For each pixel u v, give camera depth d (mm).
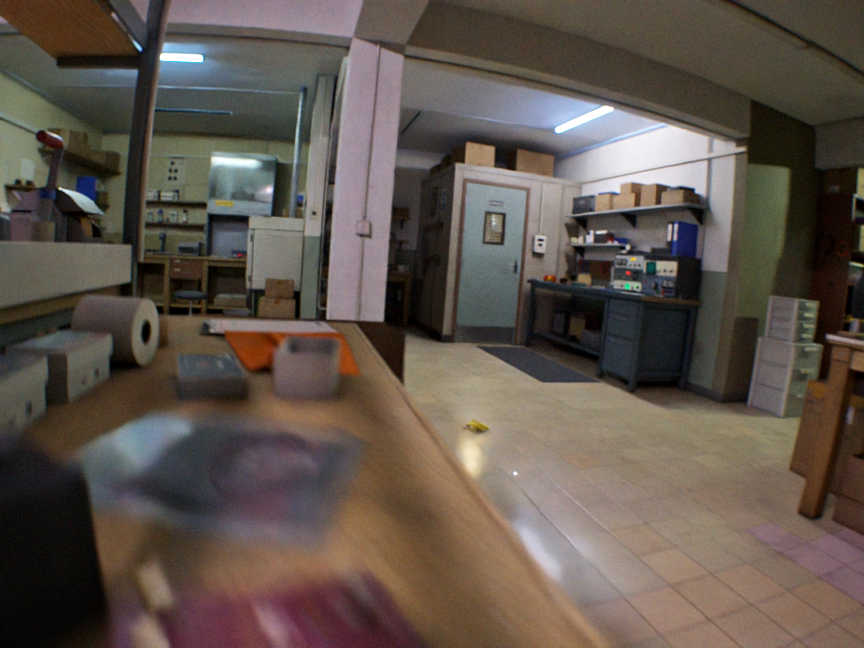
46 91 4399
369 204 2943
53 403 484
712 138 3916
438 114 5458
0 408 353
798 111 3631
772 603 1295
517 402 3662
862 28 2145
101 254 986
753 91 3466
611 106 3574
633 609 1326
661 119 3678
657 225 4881
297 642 167
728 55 2964
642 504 2050
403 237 7663
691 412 3621
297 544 300
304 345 743
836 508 1802
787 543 1657
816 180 3963
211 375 586
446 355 5334
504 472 2364
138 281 6648
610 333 4547
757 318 3938
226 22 2558
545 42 3075
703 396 4165
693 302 4217
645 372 4218
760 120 3679
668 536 1765
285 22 2648
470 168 5932
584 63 3168
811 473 1864
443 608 250
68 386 494
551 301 6471
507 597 263
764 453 2711
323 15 2697
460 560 300
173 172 6631
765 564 1524
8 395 368
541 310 6451
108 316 644
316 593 199
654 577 1492
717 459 2613
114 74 4104
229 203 6466
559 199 6301
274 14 2623
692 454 2694
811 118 3706
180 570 253
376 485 400
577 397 3919
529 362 5261
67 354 485
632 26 2856
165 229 6723
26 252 664
